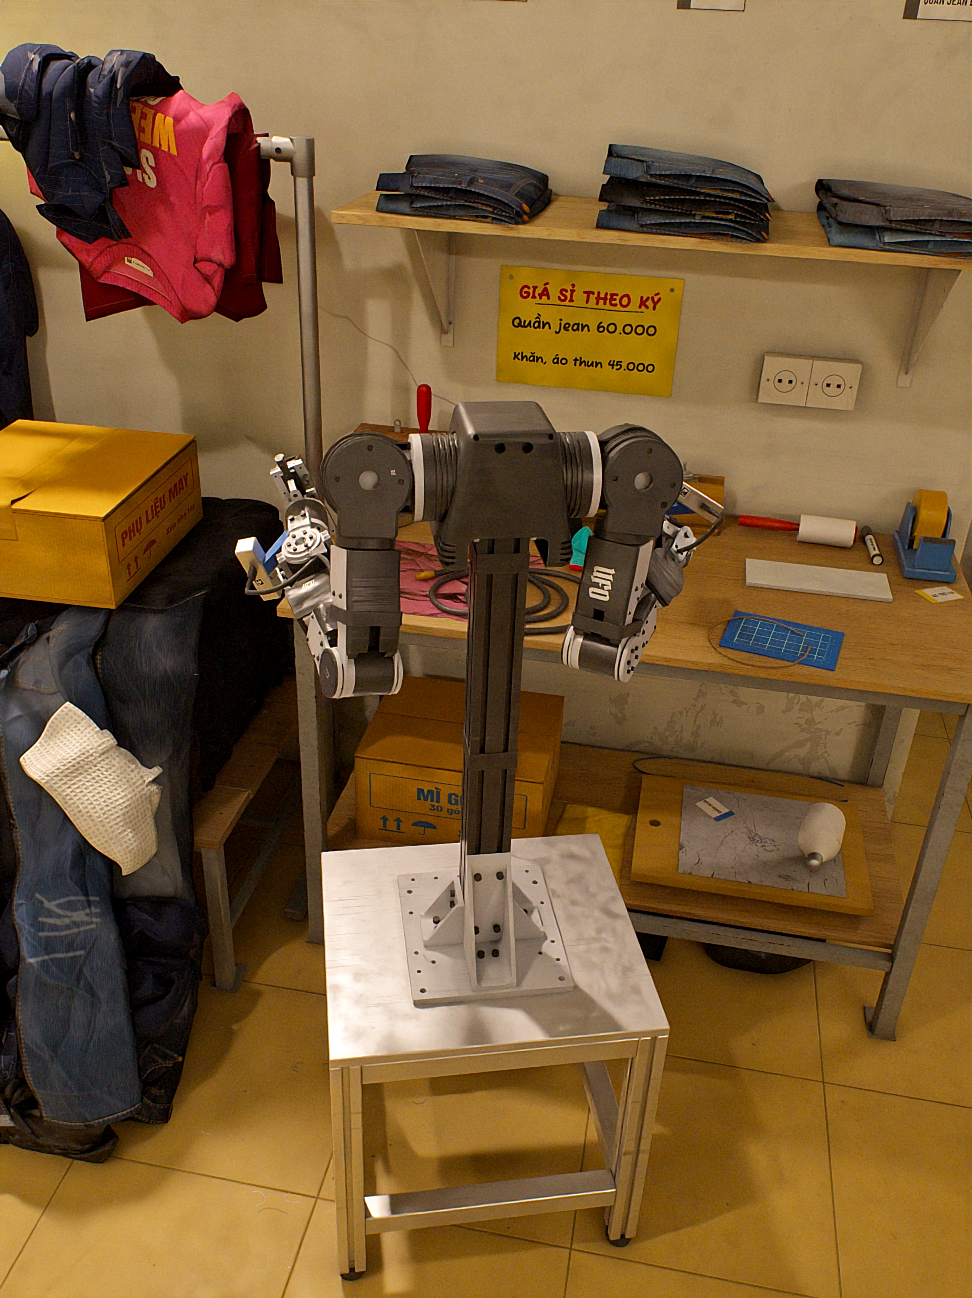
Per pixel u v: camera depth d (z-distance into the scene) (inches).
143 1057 71.62
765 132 76.47
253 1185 70.74
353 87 79.88
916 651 71.82
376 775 84.76
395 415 91.00
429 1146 73.62
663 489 50.61
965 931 92.90
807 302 81.15
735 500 89.16
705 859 85.21
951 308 79.58
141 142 70.70
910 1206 71.24
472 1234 68.50
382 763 84.12
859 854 86.53
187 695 72.30
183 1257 66.56
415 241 84.17
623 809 92.40
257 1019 82.12
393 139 81.04
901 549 83.20
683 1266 67.27
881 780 96.14
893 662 70.49
